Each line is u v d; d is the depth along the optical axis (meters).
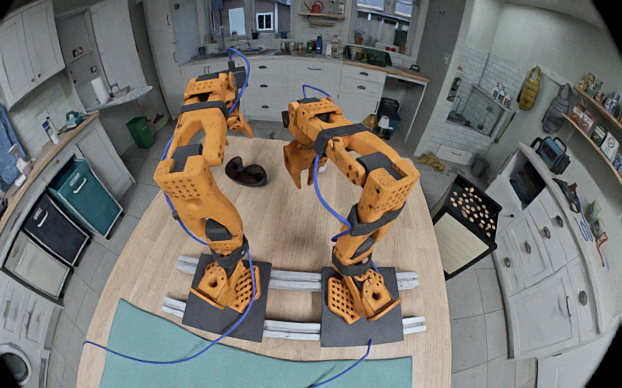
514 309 0.745
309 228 0.442
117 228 1.315
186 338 0.254
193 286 0.300
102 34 0.941
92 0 0.618
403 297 0.330
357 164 0.170
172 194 0.166
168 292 0.313
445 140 1.972
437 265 0.373
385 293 0.244
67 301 0.714
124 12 0.981
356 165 0.170
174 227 0.421
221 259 0.258
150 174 1.811
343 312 0.273
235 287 0.295
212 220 0.255
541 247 0.676
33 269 0.461
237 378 0.220
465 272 1.170
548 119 0.828
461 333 0.850
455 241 0.850
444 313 0.295
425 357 0.238
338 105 2.196
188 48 2.009
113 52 1.178
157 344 0.233
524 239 0.866
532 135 1.111
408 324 0.272
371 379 0.221
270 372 0.233
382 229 0.216
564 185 0.564
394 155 0.183
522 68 1.051
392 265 0.380
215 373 0.220
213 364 0.231
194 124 0.203
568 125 0.608
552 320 0.361
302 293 0.341
